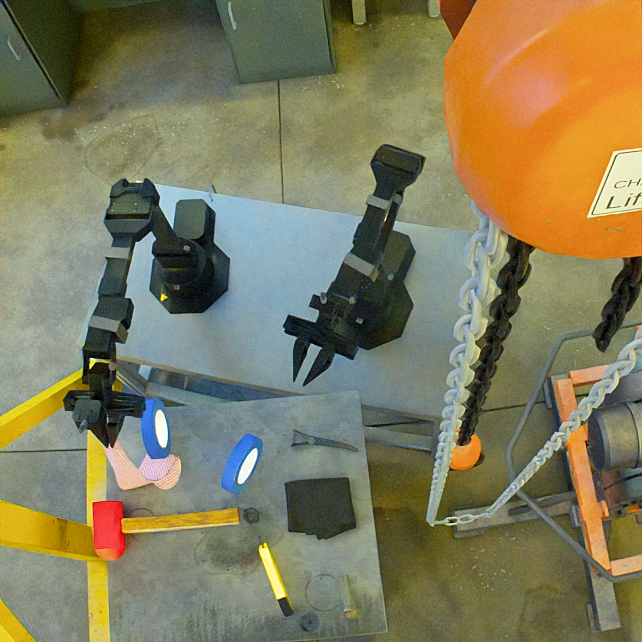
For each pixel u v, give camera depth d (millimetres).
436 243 1858
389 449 2105
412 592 1877
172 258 1680
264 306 1763
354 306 1680
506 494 1105
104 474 1855
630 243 267
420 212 2542
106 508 1307
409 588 1883
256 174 2623
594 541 1311
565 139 200
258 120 2751
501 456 2093
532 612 1841
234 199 1925
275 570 1284
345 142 2698
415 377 1670
